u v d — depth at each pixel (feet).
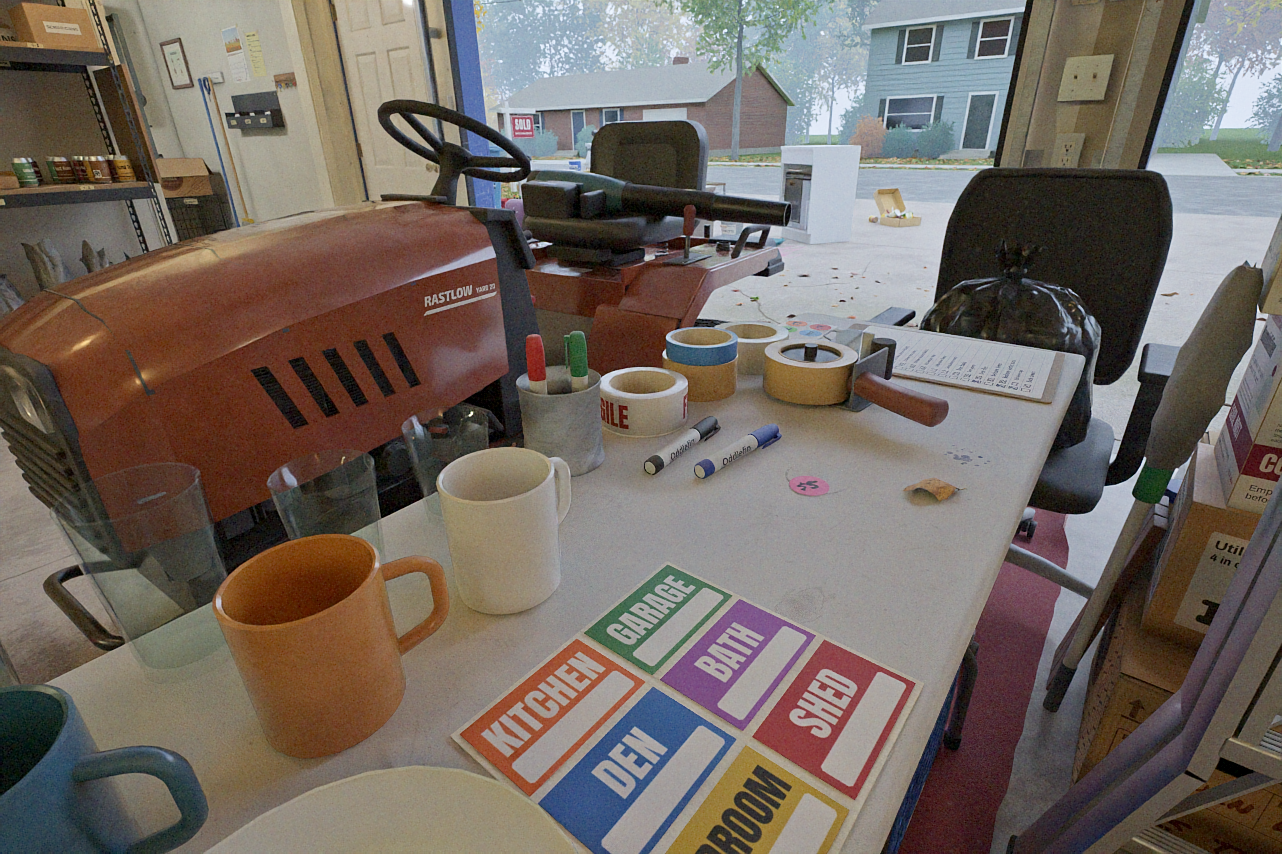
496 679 1.300
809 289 15.247
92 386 2.846
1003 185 4.819
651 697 1.244
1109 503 6.364
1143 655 3.227
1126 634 3.363
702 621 1.435
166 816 1.046
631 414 2.288
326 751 1.133
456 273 4.195
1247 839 3.016
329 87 13.420
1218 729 2.114
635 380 2.541
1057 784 3.648
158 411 3.004
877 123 89.704
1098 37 5.804
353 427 3.819
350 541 1.228
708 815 1.026
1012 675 4.350
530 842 0.833
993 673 4.370
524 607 1.475
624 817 1.025
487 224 4.533
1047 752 3.836
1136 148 5.904
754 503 1.903
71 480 2.988
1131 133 5.890
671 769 1.102
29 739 0.934
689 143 6.563
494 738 1.164
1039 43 5.782
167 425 3.048
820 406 2.567
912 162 74.660
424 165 12.630
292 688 1.059
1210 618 3.168
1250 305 2.820
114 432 2.914
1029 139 6.381
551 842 0.829
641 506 1.897
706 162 6.682
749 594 1.527
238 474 3.359
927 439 2.278
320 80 13.249
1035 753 3.832
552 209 6.301
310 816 0.873
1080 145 6.056
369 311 3.728
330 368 3.613
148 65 18.483
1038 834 3.045
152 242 11.690
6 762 0.933
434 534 1.780
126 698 1.270
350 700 1.118
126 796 1.079
